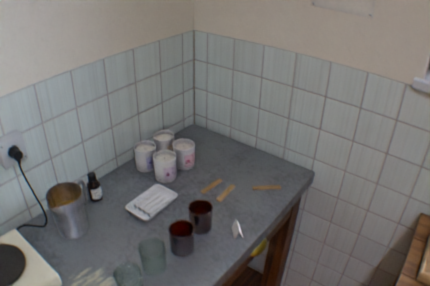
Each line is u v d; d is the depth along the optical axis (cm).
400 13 91.9
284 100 131.4
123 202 116.3
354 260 140.4
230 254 98.2
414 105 100.7
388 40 97.8
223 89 147.5
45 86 98.8
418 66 95.0
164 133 139.5
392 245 125.5
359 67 107.7
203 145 147.0
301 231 152.9
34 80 95.0
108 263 94.1
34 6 86.4
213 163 136.2
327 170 131.9
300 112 129.2
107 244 100.2
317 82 119.7
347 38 106.1
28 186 104.8
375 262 133.7
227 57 139.3
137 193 120.5
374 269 135.4
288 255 164.4
